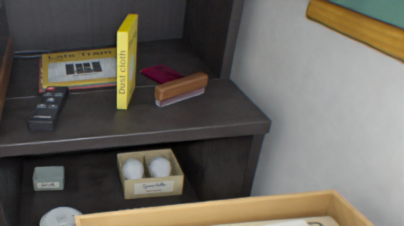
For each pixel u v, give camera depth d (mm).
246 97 760
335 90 566
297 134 657
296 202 522
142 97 793
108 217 509
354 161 543
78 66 906
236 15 767
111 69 878
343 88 551
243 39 811
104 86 848
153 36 1054
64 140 683
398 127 475
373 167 514
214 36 849
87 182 1120
